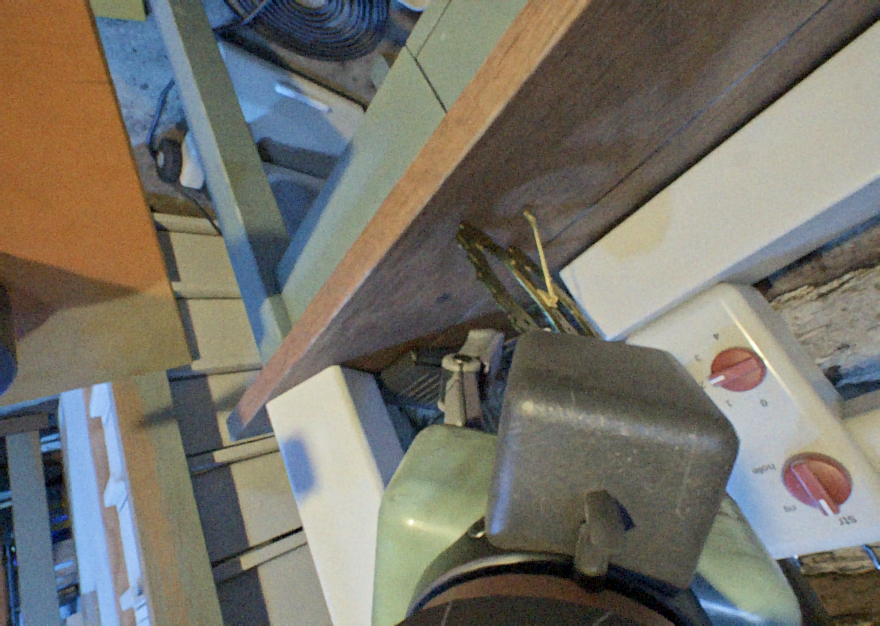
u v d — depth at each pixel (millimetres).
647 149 253
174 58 560
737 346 298
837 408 302
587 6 149
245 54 782
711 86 223
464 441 72
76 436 1211
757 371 284
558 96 182
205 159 506
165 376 800
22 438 1570
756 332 296
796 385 283
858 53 232
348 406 336
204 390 913
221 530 798
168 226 1053
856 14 221
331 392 341
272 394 347
